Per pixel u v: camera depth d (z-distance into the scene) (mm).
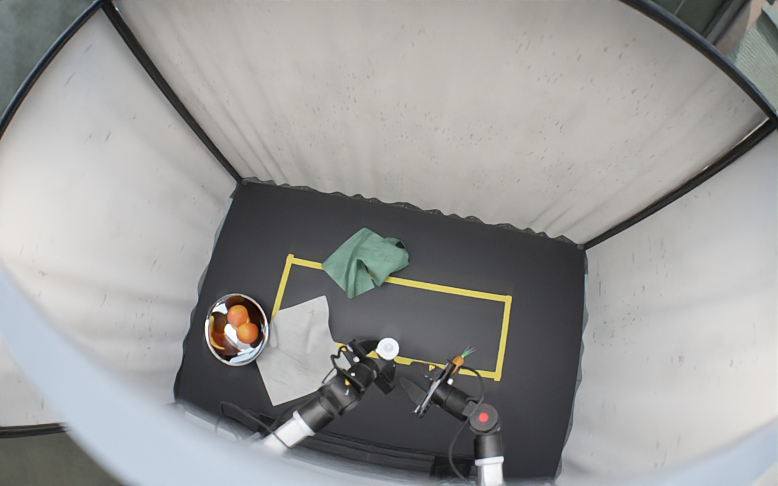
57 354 65
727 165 355
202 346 897
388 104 596
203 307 943
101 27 326
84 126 392
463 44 415
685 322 456
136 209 615
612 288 798
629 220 734
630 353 638
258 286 971
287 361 884
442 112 585
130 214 594
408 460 751
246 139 823
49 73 252
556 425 800
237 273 986
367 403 848
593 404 719
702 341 391
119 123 487
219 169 965
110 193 516
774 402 139
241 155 935
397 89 556
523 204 884
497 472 426
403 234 1030
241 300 903
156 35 431
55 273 373
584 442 689
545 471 743
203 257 958
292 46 479
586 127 507
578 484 65
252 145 851
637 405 531
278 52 494
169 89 593
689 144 410
